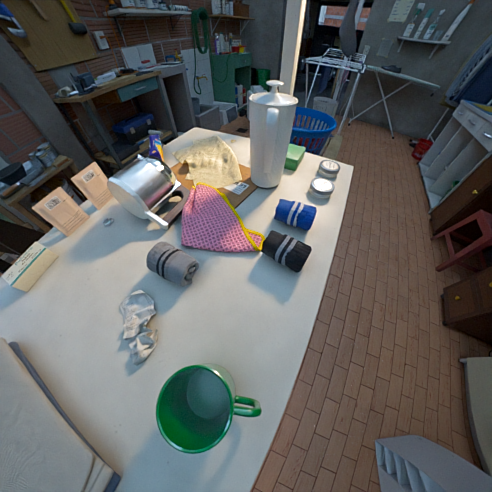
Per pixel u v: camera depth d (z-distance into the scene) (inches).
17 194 35.33
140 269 13.70
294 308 12.06
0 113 33.64
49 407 7.37
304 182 19.97
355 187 66.78
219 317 11.73
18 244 23.38
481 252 42.22
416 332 36.97
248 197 18.41
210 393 9.18
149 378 9.64
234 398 7.22
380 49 75.65
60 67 39.18
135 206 14.69
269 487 23.32
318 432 27.83
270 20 86.38
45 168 41.38
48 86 39.07
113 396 8.98
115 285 12.91
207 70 88.58
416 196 65.24
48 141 45.30
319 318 39.59
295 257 12.07
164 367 10.01
